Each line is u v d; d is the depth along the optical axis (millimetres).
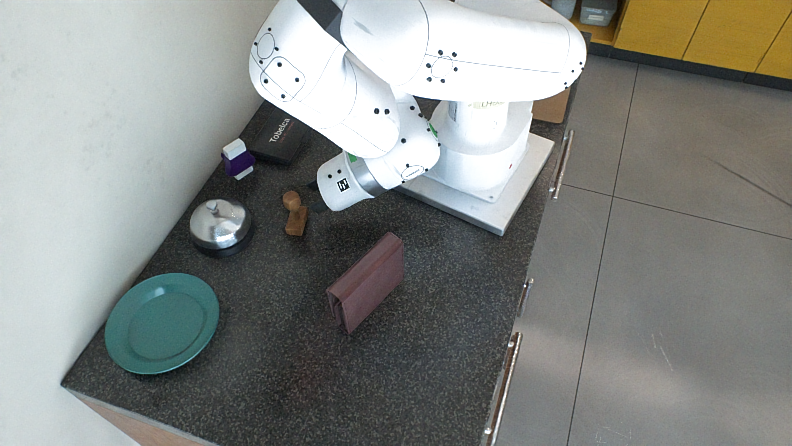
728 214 2111
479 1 627
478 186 816
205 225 767
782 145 2298
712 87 2499
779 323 1861
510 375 806
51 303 650
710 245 2035
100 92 636
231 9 823
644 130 2362
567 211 2133
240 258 790
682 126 2370
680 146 2307
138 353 707
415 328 724
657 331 1852
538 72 546
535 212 825
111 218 703
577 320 1878
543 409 1714
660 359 1798
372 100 598
